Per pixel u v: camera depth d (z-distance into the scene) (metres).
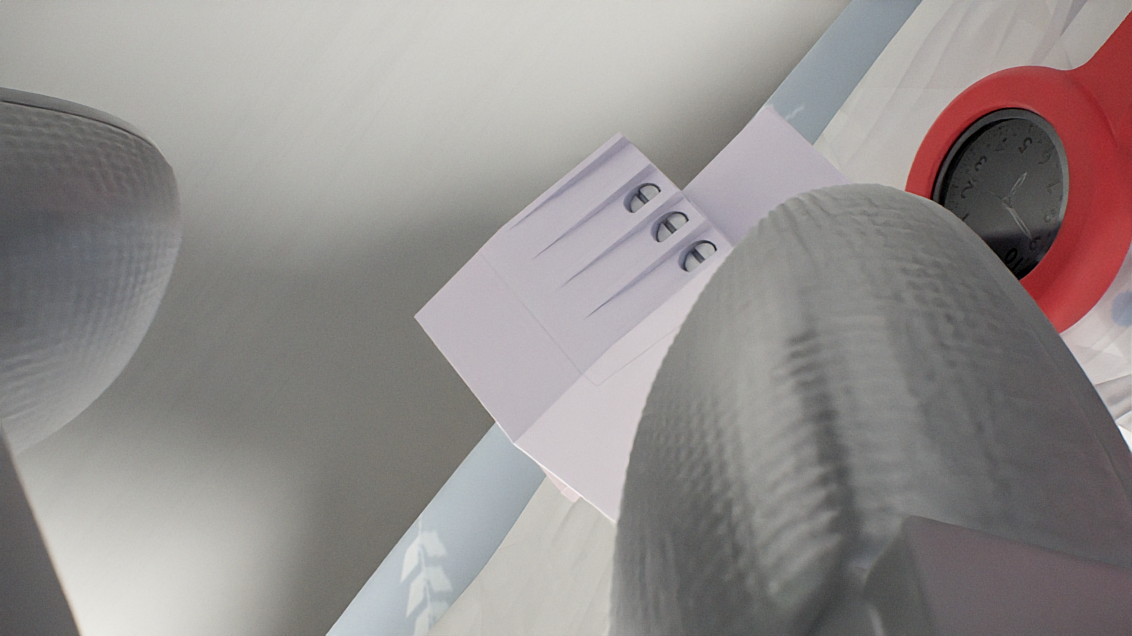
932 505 0.102
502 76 0.708
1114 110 0.451
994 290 0.117
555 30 0.701
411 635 0.596
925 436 0.105
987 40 0.490
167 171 0.154
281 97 0.685
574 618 0.552
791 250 0.117
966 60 0.494
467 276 0.435
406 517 0.843
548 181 0.746
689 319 0.123
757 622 0.102
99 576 0.811
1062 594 0.098
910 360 0.109
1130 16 0.452
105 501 0.784
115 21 0.645
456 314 0.433
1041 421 0.108
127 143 0.151
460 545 0.588
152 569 0.817
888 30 0.514
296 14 0.665
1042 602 0.097
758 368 0.112
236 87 0.677
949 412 0.107
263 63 0.674
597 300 0.418
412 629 0.597
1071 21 0.476
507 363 0.421
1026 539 0.102
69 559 0.799
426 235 0.745
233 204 0.708
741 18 0.723
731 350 0.114
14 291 0.140
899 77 0.506
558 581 0.557
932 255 0.117
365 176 0.718
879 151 0.507
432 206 0.737
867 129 0.510
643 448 0.120
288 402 0.779
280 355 0.762
